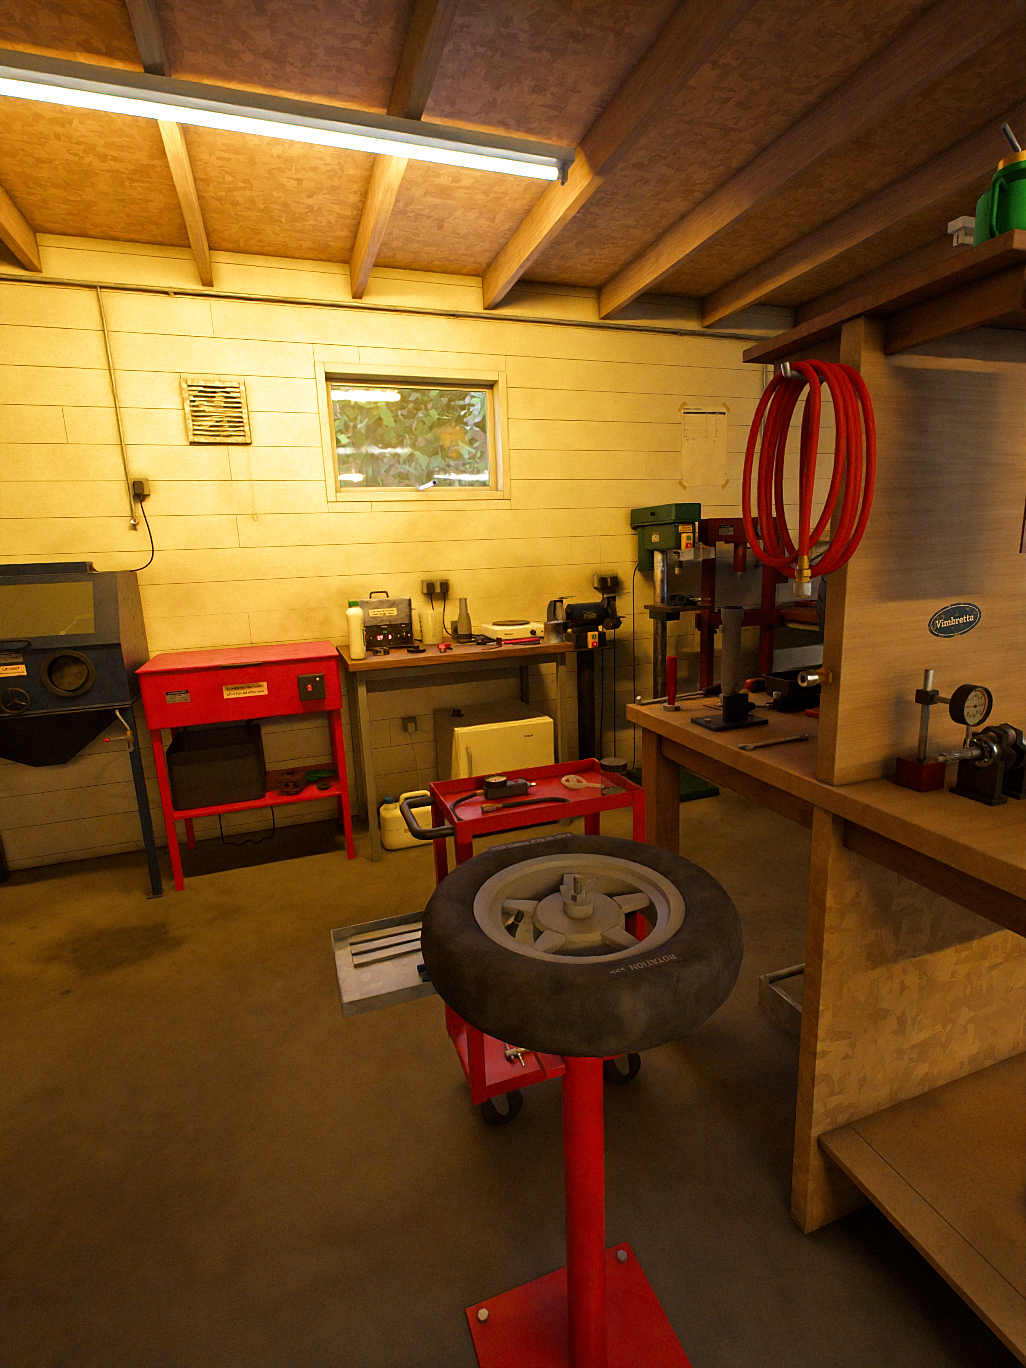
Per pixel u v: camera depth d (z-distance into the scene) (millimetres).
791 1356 1071
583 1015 685
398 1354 1095
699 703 1665
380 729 3343
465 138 1795
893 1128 1225
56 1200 1385
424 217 2539
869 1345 1081
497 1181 1388
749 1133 1477
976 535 1077
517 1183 1382
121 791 2993
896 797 1018
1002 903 858
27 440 2645
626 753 3861
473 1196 1358
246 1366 1086
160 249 2677
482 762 2990
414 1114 1563
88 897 2652
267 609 3060
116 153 2070
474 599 3384
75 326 2630
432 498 3214
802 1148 1238
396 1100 1605
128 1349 1116
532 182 2326
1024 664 1173
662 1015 696
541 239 2452
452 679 3422
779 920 2301
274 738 3176
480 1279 1203
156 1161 1466
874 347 943
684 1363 1062
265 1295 1190
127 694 2462
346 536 3119
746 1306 1144
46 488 2694
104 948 2293
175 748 2834
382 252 2817
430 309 3017
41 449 2665
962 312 839
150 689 2485
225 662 2578
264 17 1574
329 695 2712
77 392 2671
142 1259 1260
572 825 3158
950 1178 1126
